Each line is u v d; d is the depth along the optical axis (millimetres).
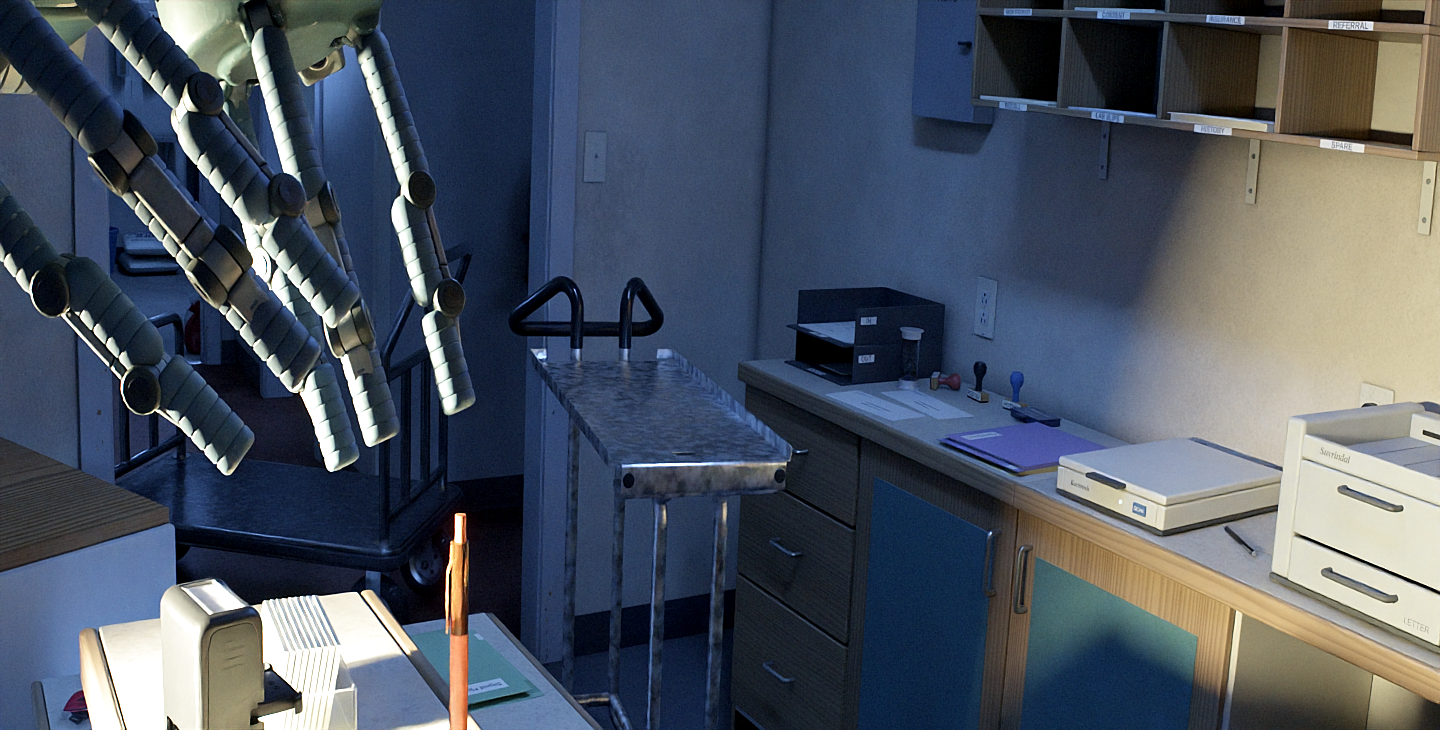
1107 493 2456
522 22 5134
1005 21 2963
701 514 4300
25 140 3133
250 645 787
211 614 775
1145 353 2928
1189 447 2678
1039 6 3009
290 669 902
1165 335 2878
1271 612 2105
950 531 2805
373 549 3882
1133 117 2554
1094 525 2434
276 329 443
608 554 4144
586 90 3875
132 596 2291
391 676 1022
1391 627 1975
